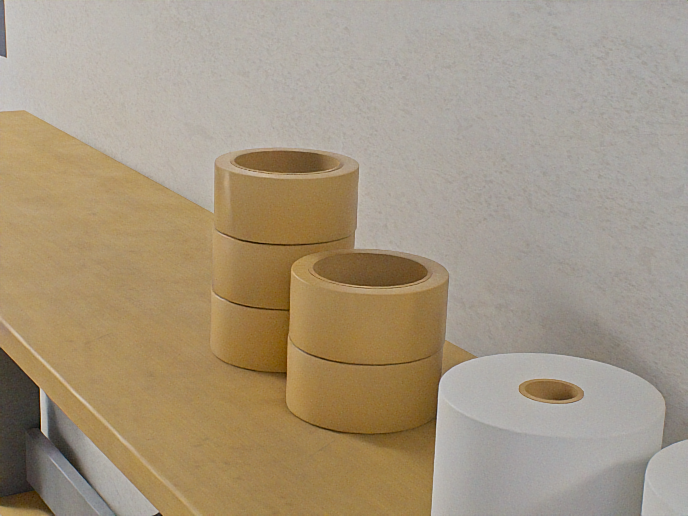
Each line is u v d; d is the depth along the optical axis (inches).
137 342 40.63
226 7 53.38
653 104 33.62
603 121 35.26
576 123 36.19
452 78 40.82
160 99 60.02
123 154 64.56
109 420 35.04
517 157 38.54
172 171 59.76
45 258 48.51
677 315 33.72
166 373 38.31
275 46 50.25
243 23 52.27
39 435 76.88
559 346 37.86
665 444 34.61
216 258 38.87
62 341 40.48
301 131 49.26
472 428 25.68
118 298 44.52
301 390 35.27
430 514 30.67
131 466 33.54
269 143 51.53
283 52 49.77
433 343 34.89
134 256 49.15
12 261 48.02
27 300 43.99
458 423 26.00
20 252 49.11
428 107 42.09
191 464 32.71
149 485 32.62
